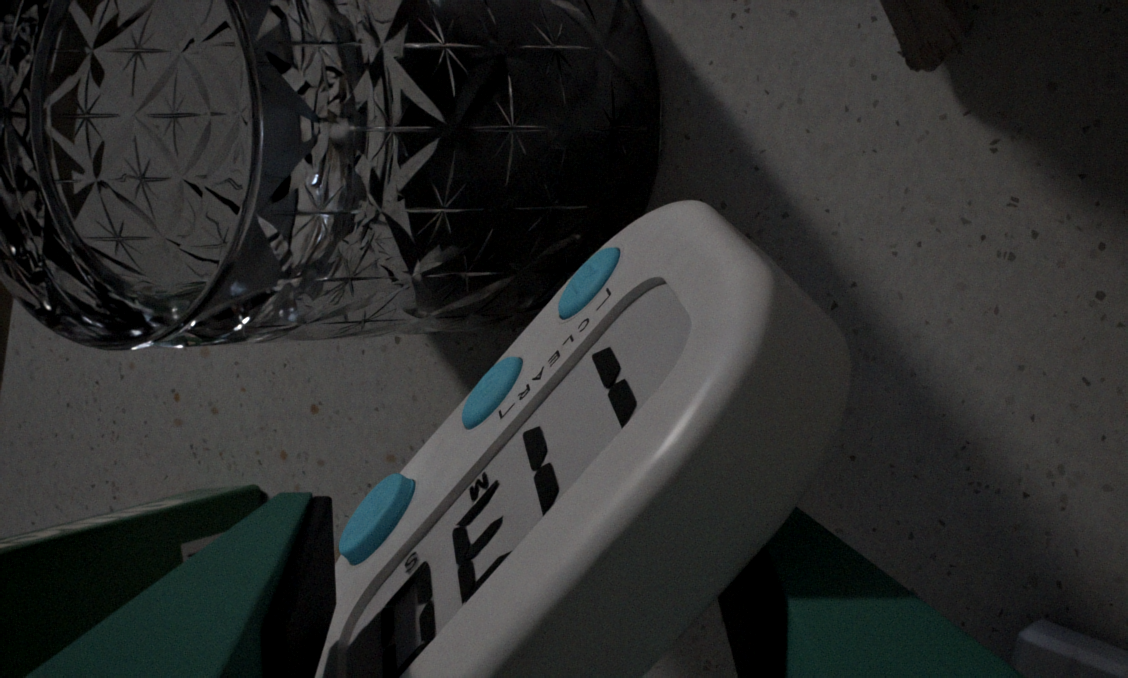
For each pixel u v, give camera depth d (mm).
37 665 325
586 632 137
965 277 280
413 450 353
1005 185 274
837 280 293
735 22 298
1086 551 274
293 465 374
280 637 135
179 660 121
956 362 283
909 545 292
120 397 404
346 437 364
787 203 297
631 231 178
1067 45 266
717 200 305
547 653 137
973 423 282
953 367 283
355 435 362
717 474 134
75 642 125
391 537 177
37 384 421
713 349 138
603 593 136
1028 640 271
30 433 425
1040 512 278
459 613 146
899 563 293
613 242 181
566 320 176
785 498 136
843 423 296
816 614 130
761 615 137
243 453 382
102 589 340
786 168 296
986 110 274
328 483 368
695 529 135
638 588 136
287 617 137
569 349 169
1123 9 260
